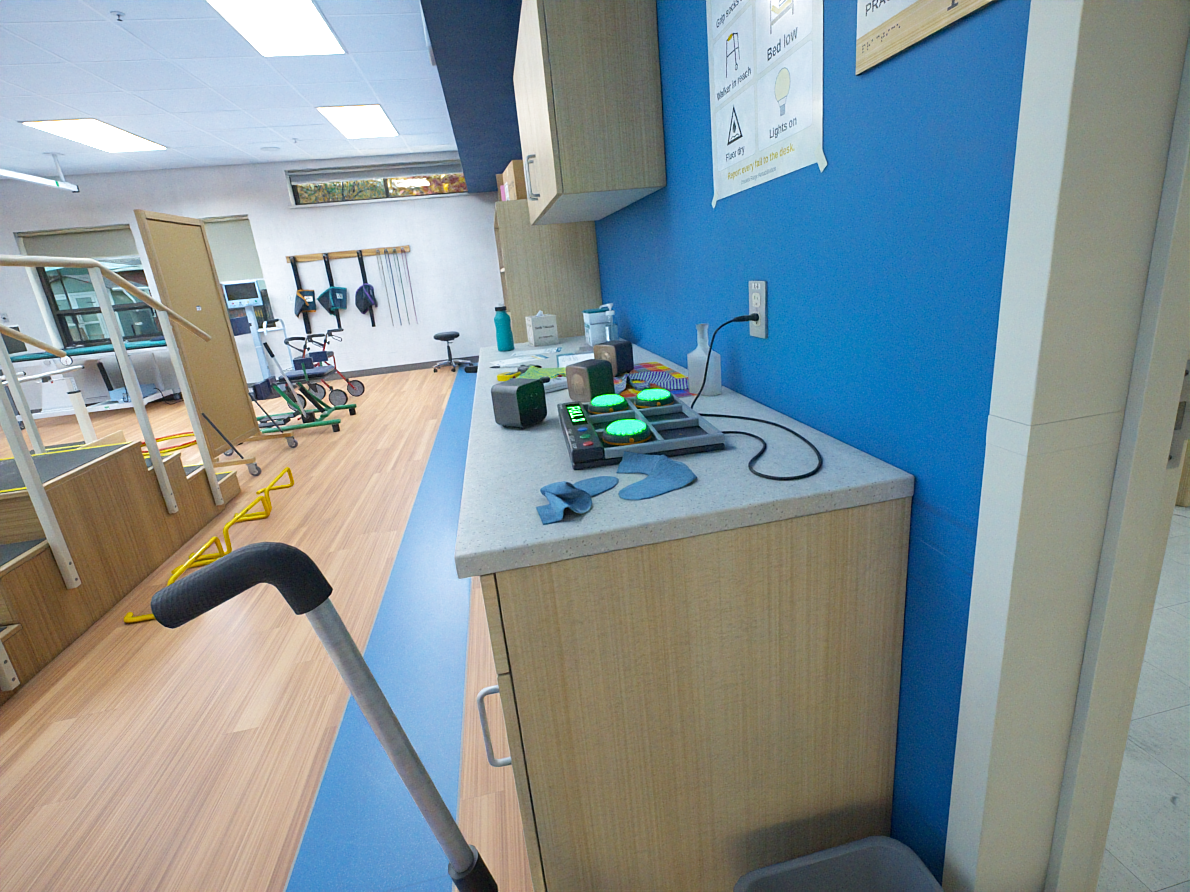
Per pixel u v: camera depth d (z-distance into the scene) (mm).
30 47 3475
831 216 853
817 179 874
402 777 496
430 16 2413
